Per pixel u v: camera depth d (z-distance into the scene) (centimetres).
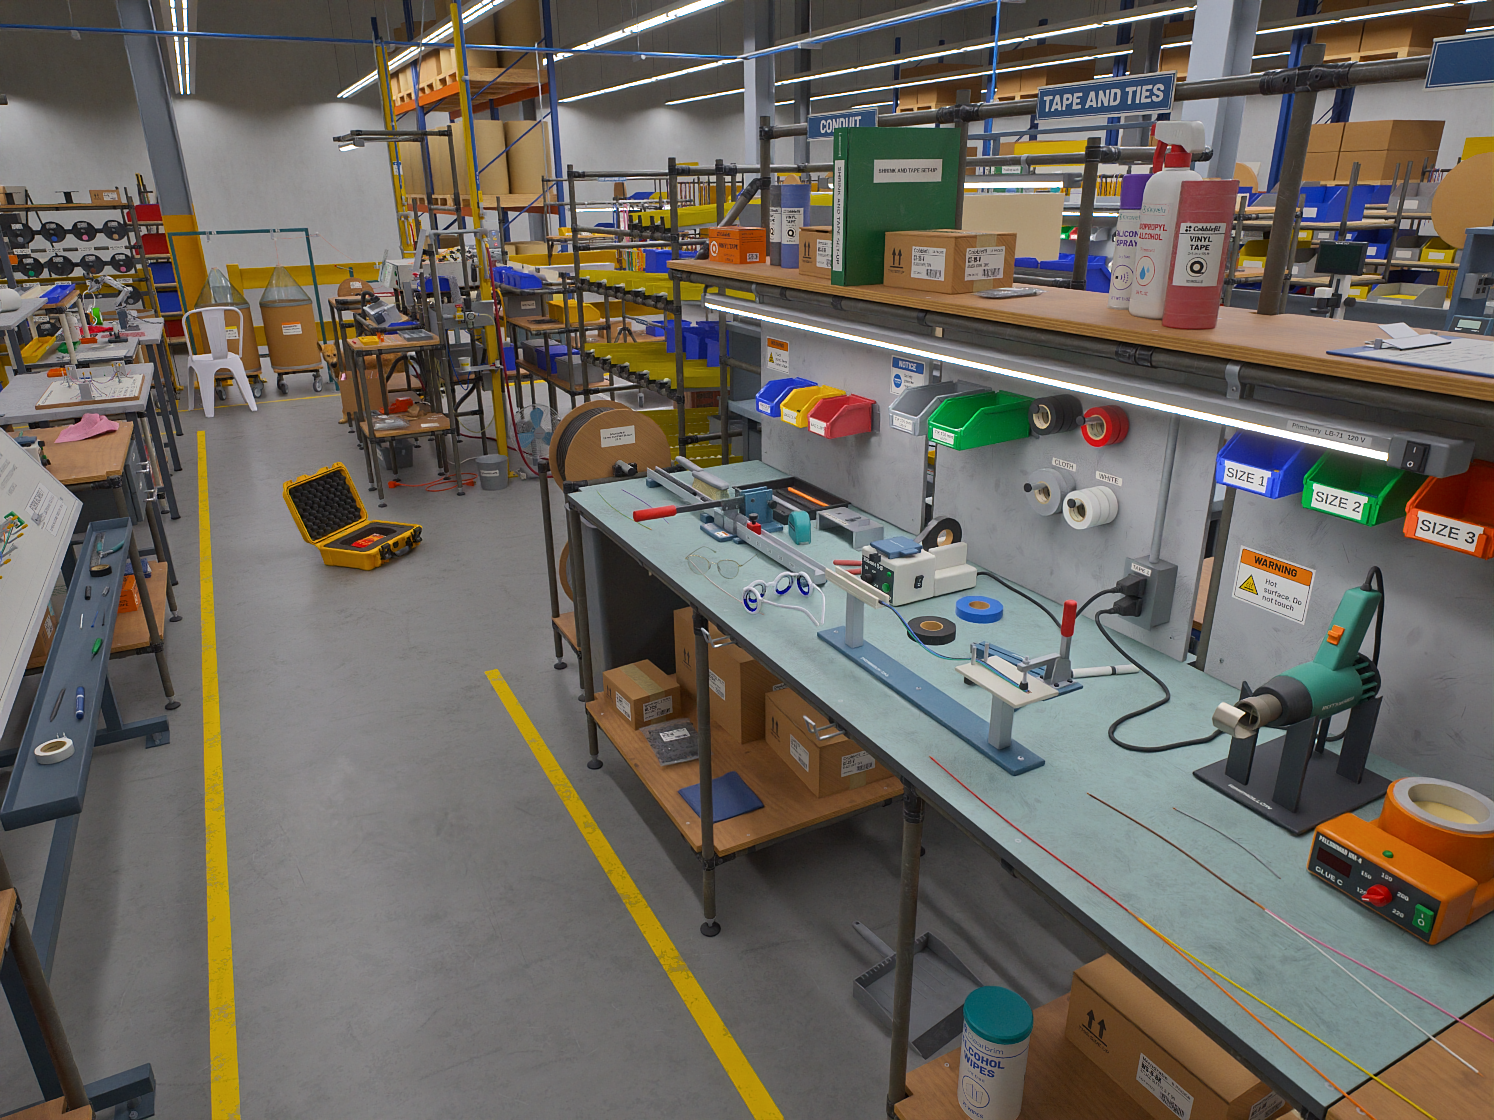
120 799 292.4
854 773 248.7
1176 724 151.8
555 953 231.0
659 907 245.1
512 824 277.9
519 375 691.2
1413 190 748.0
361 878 257.2
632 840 270.3
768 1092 194.9
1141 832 127.0
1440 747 134.0
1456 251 708.7
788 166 358.6
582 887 252.5
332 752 314.8
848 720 154.4
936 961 226.3
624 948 232.2
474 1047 206.2
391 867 261.2
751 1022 211.2
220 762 310.3
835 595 201.0
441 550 487.9
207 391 778.5
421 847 268.9
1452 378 100.1
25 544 243.0
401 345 532.7
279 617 414.7
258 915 244.7
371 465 639.2
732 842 230.8
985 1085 157.6
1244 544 155.1
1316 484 128.7
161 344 701.2
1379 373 106.4
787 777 255.6
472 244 914.4
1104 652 175.0
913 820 145.3
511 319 600.6
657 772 258.7
